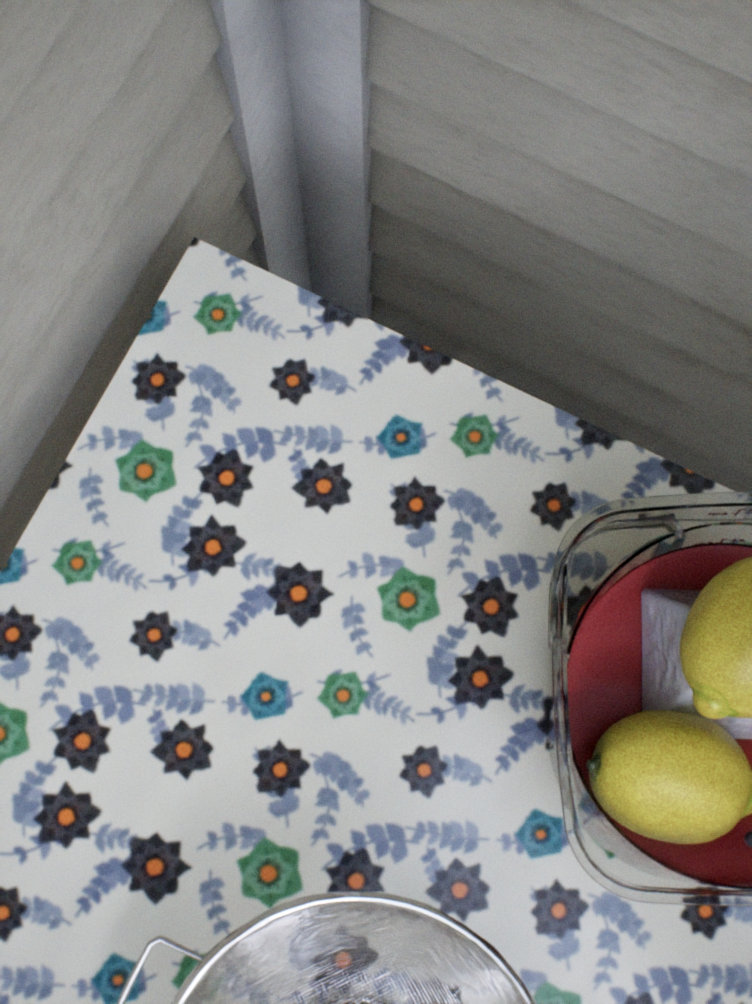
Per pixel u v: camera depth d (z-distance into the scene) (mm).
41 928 1018
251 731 1052
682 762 850
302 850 1033
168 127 1086
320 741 1051
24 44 836
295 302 1130
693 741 856
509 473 1100
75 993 1008
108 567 1079
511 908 1025
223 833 1035
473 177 1289
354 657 1065
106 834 1034
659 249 1253
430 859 1032
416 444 1104
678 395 1493
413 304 1613
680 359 1433
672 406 1542
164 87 1055
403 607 1074
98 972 1011
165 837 1034
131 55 971
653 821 857
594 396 1601
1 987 1008
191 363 1117
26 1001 1006
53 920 1019
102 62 942
